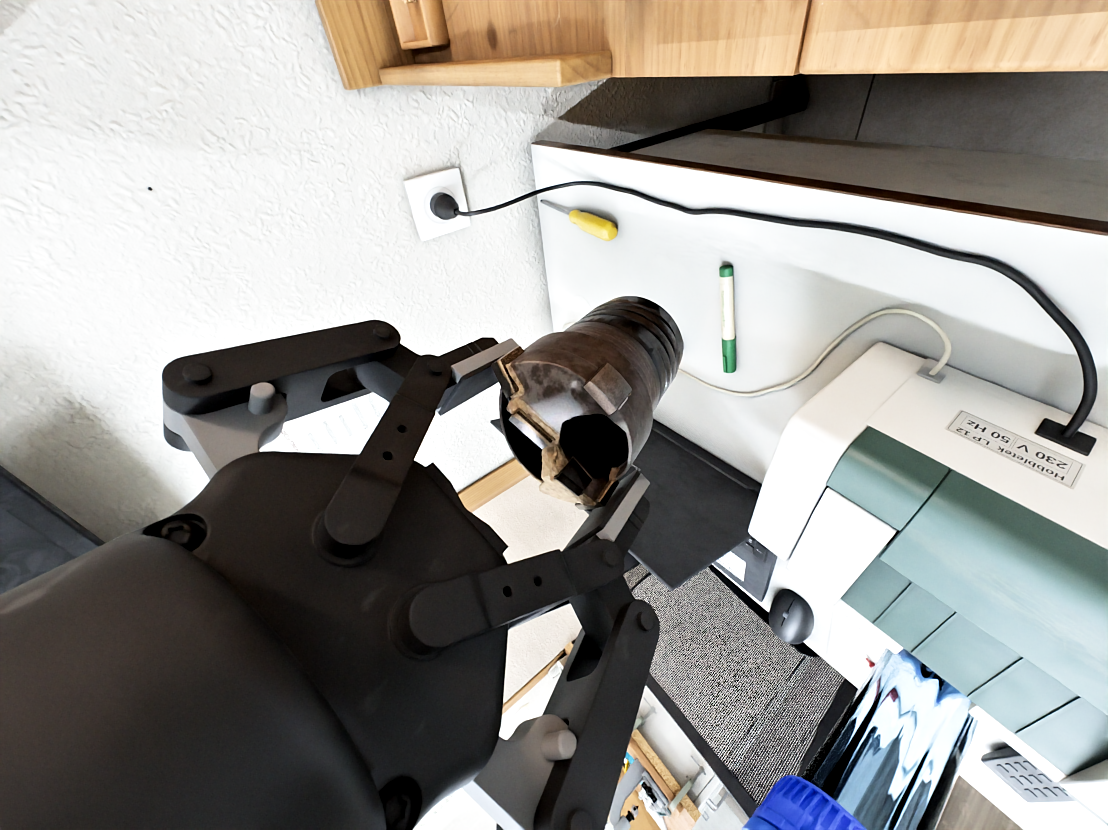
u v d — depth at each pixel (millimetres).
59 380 483
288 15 464
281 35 467
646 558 463
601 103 741
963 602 292
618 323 176
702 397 635
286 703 57
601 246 661
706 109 896
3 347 446
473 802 1914
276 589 84
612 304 195
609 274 675
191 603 59
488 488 1001
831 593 403
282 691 57
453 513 114
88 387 501
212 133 469
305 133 517
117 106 421
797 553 411
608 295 701
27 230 421
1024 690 315
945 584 296
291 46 476
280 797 53
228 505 88
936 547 289
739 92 932
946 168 527
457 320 760
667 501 558
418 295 695
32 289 440
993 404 334
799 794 417
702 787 1391
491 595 100
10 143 393
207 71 446
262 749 53
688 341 606
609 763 97
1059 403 328
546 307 872
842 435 321
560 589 111
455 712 88
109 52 403
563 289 798
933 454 303
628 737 103
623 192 570
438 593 92
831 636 647
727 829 3502
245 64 461
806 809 398
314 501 98
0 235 413
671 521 523
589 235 671
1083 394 295
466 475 950
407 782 80
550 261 790
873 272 387
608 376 140
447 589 93
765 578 681
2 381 457
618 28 298
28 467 500
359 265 621
